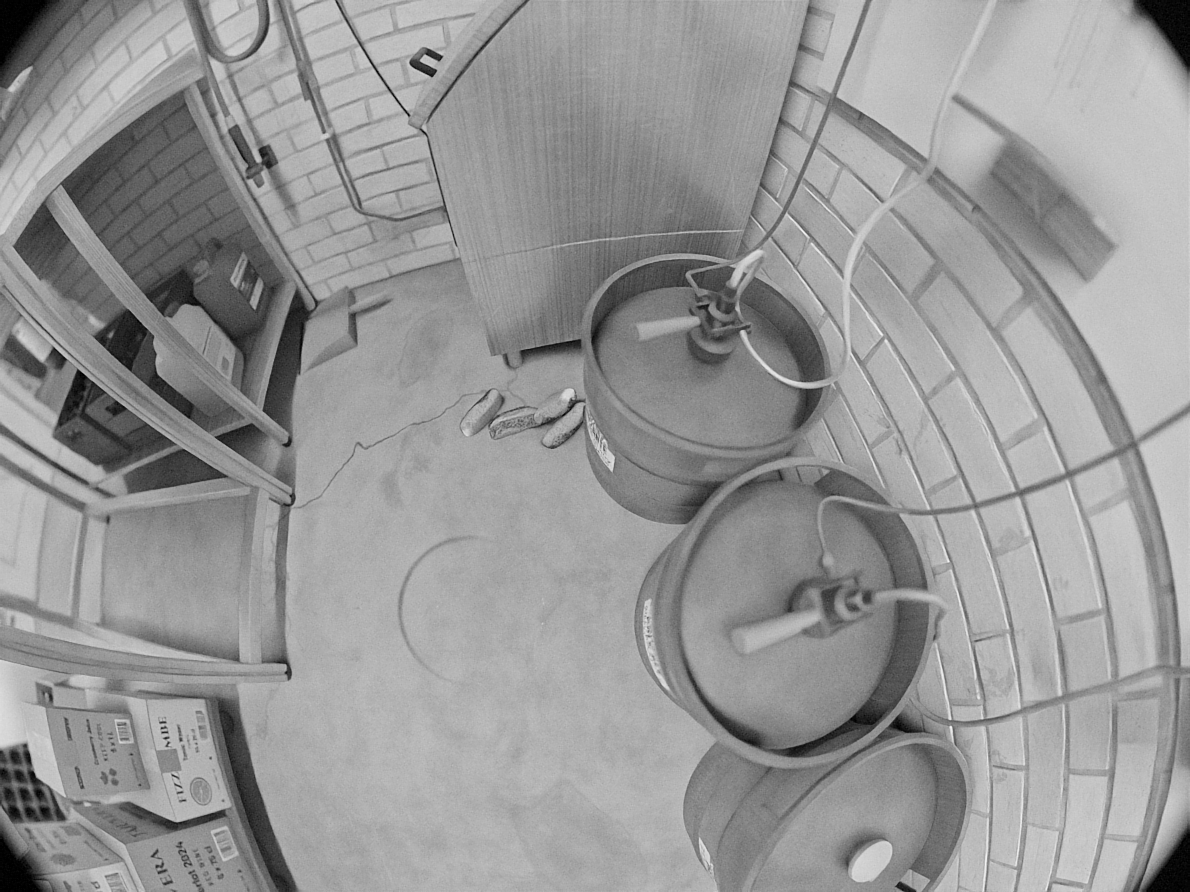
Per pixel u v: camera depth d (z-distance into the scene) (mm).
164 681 303
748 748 335
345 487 835
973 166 218
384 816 521
